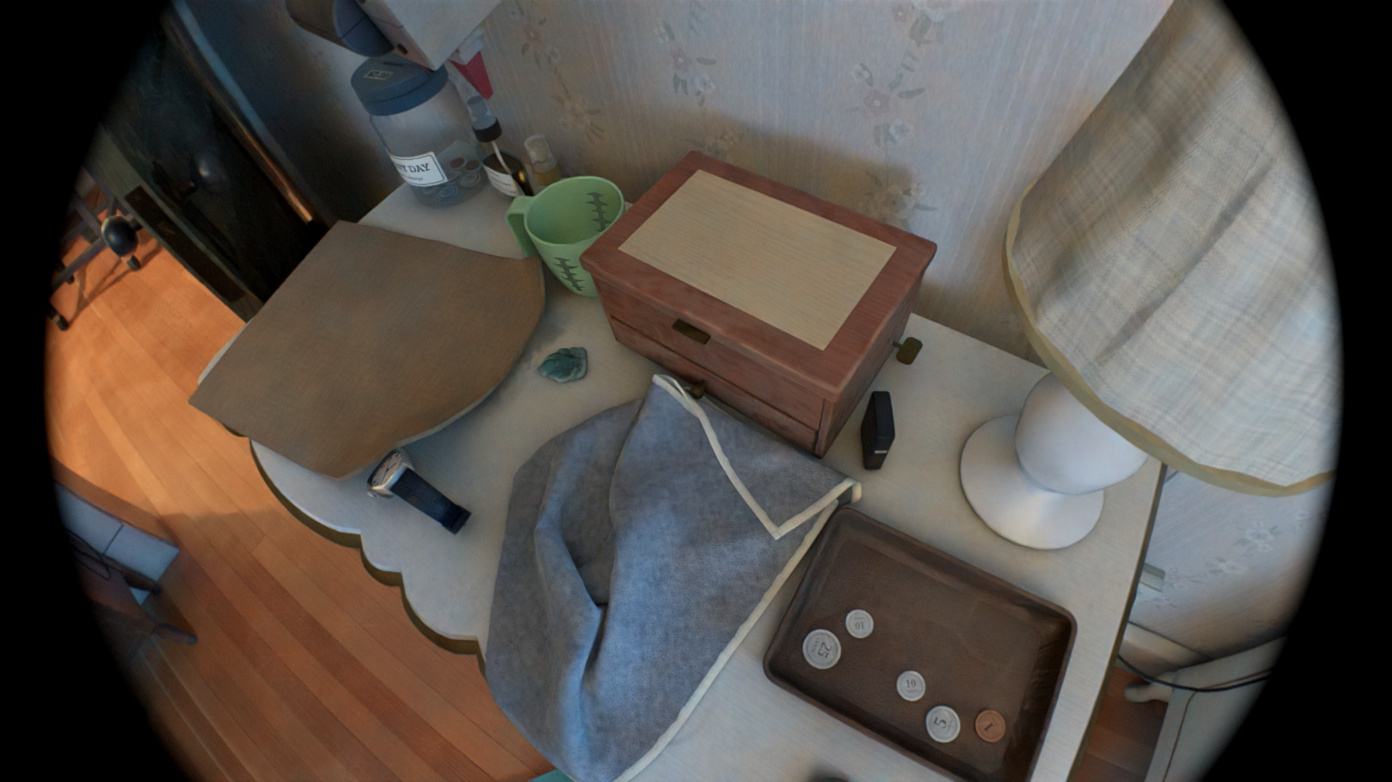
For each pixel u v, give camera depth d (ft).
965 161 1.368
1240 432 0.535
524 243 1.767
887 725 1.070
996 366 1.490
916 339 1.442
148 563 3.967
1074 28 1.001
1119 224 0.569
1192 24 0.452
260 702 3.530
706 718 1.127
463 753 3.299
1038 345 0.703
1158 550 2.152
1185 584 2.222
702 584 1.260
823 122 1.500
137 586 3.789
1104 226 0.592
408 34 0.793
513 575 1.306
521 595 1.288
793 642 1.175
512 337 1.686
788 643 1.172
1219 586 2.092
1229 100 0.423
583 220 1.801
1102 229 0.595
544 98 2.002
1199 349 0.529
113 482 4.661
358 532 1.434
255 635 3.796
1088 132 0.658
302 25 0.876
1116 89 0.611
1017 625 1.139
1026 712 1.044
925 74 1.249
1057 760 1.002
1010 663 1.102
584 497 1.402
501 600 1.276
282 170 4.028
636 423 1.430
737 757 1.082
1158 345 0.558
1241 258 0.457
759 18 1.352
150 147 1.874
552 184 1.672
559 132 2.114
